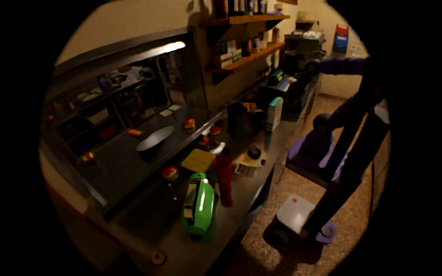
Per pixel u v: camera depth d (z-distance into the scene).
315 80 1.837
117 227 0.710
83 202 0.679
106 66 0.619
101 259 0.916
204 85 1.120
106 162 0.855
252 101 1.554
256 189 0.801
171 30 0.773
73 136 2.300
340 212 1.420
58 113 2.270
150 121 1.164
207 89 1.167
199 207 0.617
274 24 1.535
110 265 0.992
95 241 0.856
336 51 2.599
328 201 0.872
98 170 0.810
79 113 3.016
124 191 0.695
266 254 1.259
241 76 1.504
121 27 0.587
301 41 1.861
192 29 0.875
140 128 1.103
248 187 0.816
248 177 0.865
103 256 0.927
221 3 0.805
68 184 0.603
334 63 0.565
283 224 1.230
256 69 1.718
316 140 0.773
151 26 0.687
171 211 0.758
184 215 0.553
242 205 0.742
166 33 0.758
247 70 1.562
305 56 2.009
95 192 0.692
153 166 0.794
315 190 1.665
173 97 4.249
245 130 1.207
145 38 0.684
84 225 0.776
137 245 0.638
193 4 0.818
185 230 0.613
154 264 0.574
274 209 1.573
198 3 0.841
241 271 1.182
